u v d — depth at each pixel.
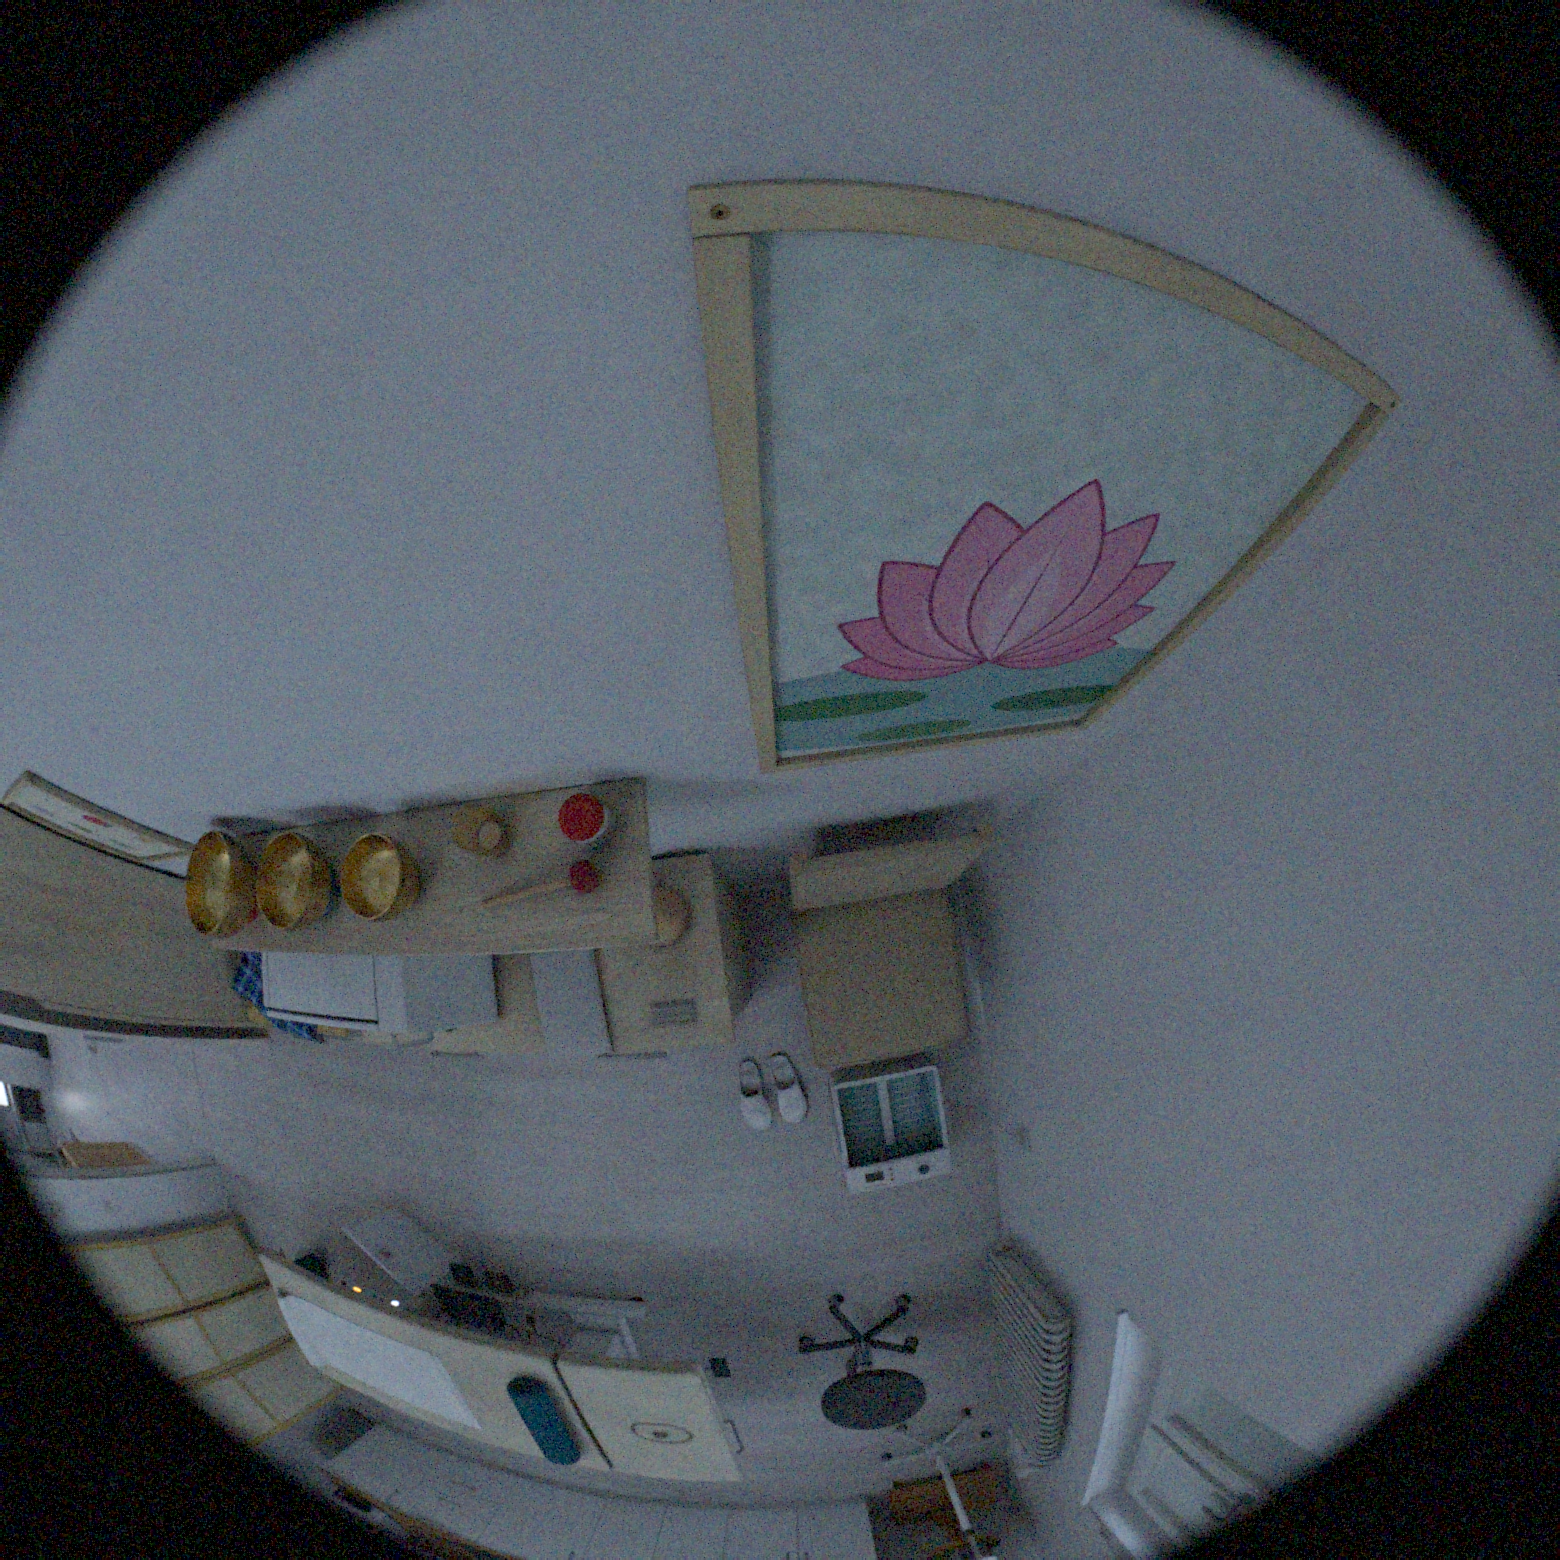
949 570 0.379
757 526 0.299
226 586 0.223
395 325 0.137
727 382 0.203
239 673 0.307
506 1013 1.045
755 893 1.938
